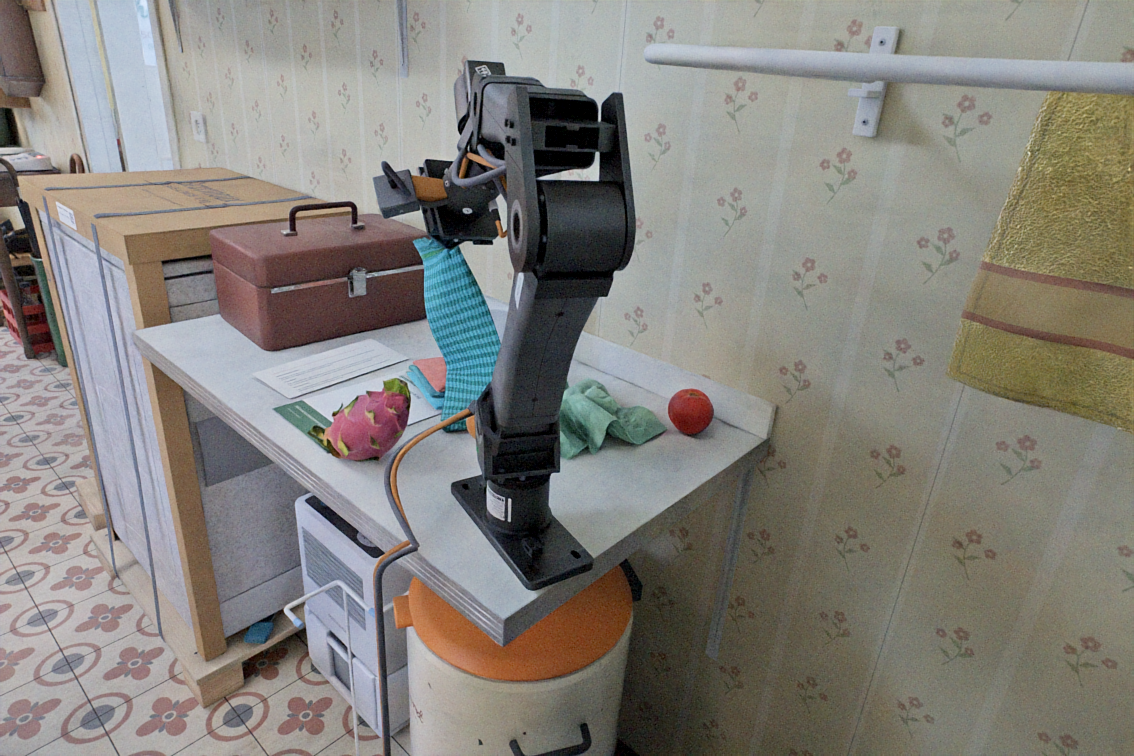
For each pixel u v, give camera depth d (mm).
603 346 1112
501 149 674
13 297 2919
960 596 844
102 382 1526
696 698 1194
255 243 1108
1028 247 533
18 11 2663
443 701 945
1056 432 733
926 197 760
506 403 636
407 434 901
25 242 3414
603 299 1109
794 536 981
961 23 699
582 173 1073
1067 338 533
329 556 1379
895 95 755
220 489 1418
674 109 939
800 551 981
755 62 395
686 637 1173
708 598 1118
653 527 779
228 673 1529
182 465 1337
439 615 970
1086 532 738
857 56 359
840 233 832
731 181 910
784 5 809
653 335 1060
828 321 870
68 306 1483
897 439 848
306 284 1108
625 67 974
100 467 1758
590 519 760
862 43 764
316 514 1402
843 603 955
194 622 1491
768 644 1060
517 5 1075
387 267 1201
